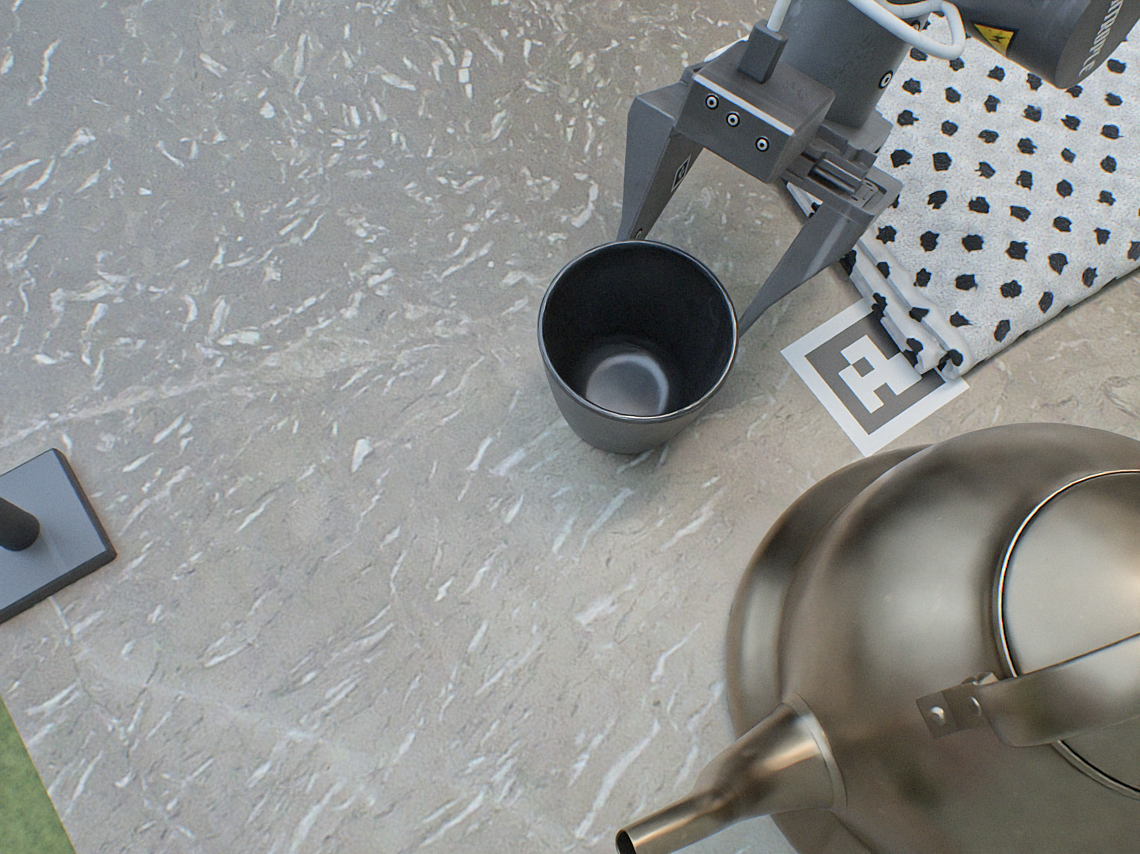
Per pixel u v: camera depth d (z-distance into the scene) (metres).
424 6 0.585
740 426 0.509
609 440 0.456
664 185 0.460
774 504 0.497
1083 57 0.371
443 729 0.455
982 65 0.550
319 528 0.482
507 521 0.488
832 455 0.506
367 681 0.460
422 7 0.585
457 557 0.481
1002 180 0.526
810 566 0.421
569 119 0.565
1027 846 0.332
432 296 0.525
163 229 0.531
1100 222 0.521
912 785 0.347
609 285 0.469
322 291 0.523
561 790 0.449
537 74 0.574
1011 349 0.530
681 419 0.427
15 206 0.531
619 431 0.435
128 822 0.436
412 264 0.531
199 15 0.576
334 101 0.561
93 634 0.462
